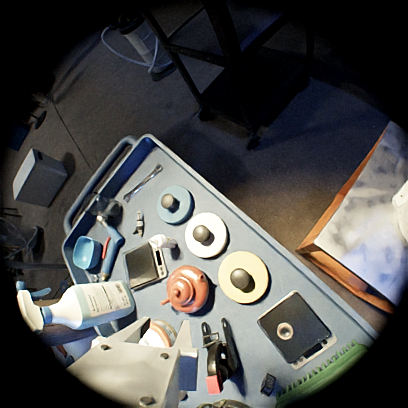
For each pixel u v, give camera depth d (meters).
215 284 0.435
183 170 0.547
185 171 0.543
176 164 0.562
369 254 0.382
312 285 0.361
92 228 0.638
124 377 0.091
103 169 0.624
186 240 0.467
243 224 0.444
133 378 0.091
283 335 0.341
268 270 0.400
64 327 0.575
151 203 0.562
